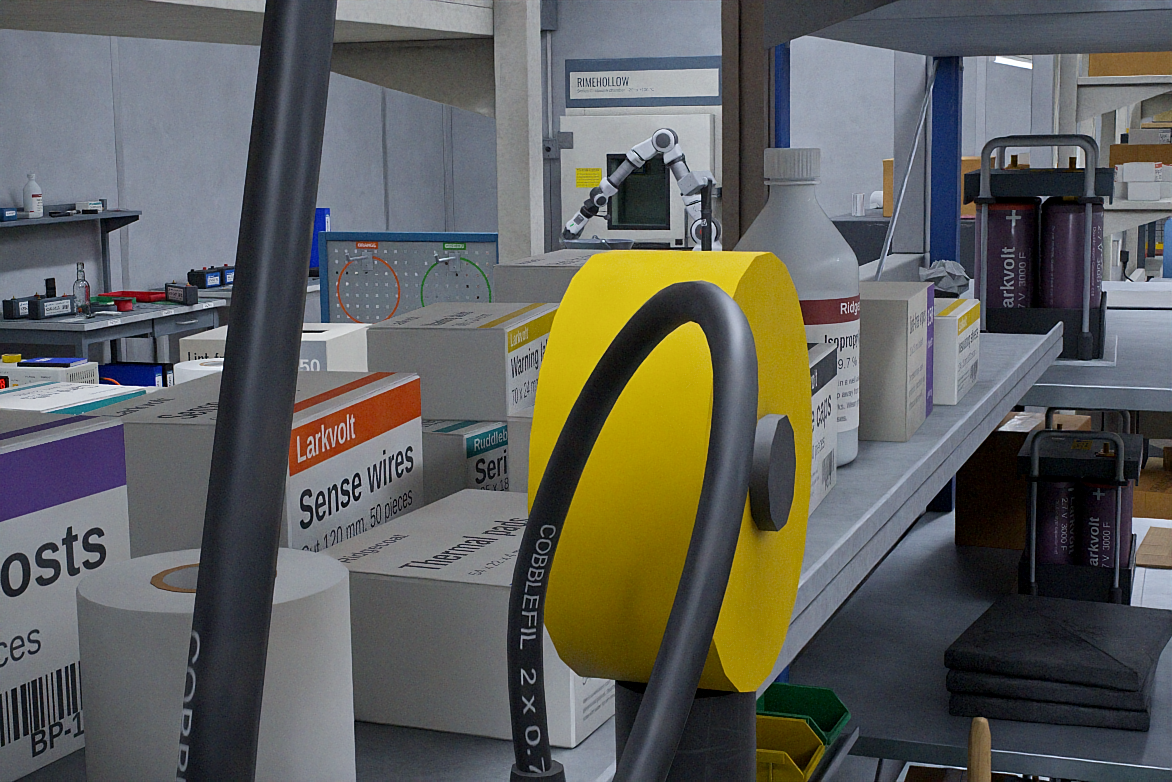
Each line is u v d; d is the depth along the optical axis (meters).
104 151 7.921
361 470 0.707
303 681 0.423
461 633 0.558
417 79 1.518
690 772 0.366
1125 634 1.904
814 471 0.874
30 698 0.533
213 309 7.716
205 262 8.710
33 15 1.118
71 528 0.547
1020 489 2.515
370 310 6.174
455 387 0.855
